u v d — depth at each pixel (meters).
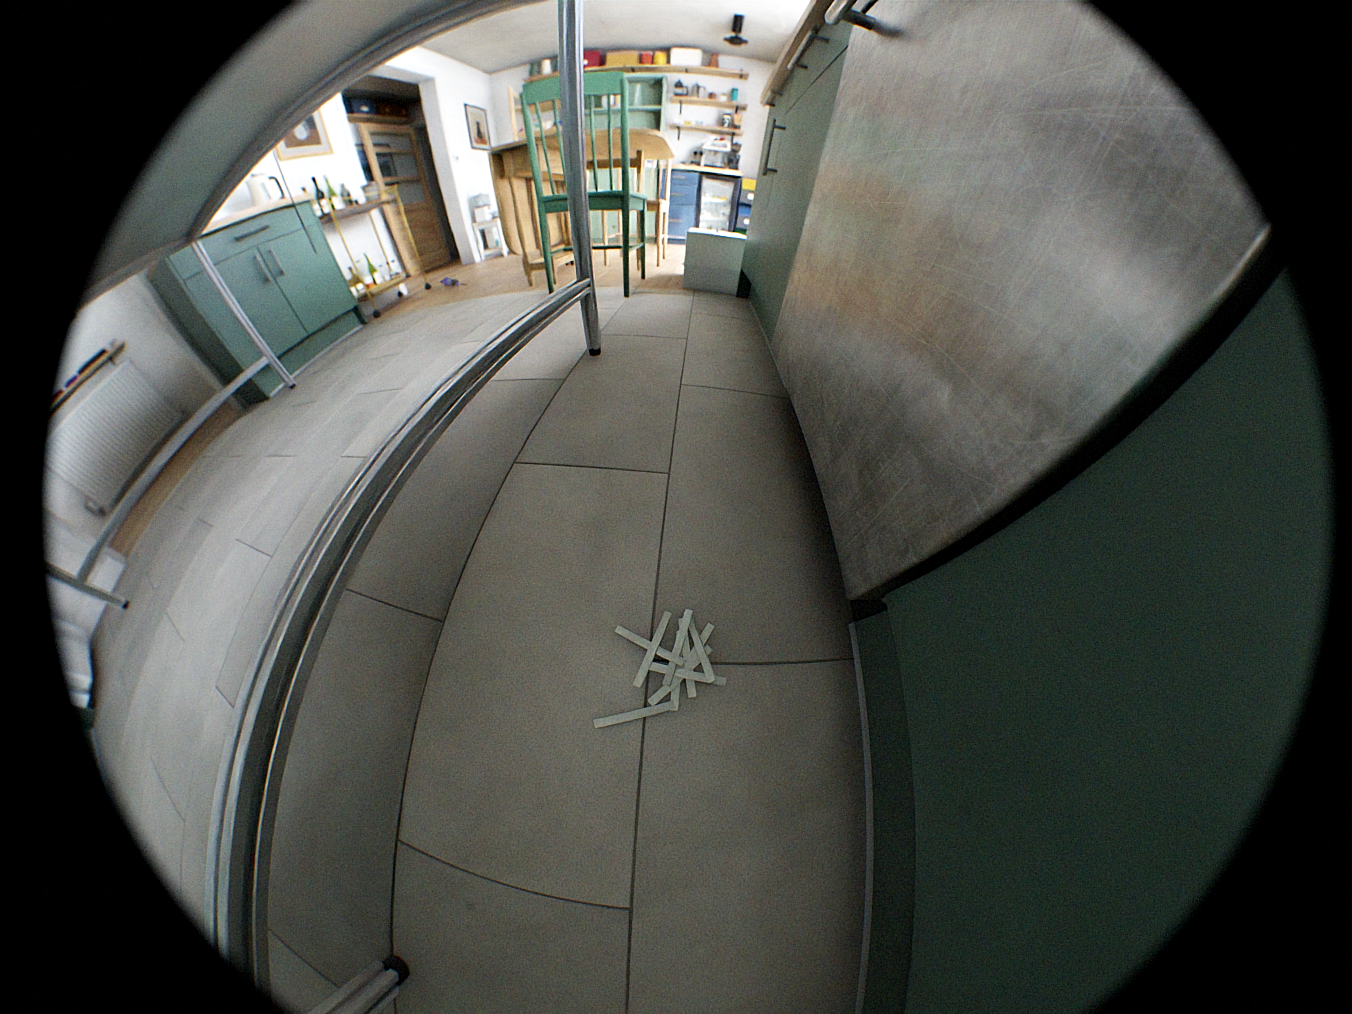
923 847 0.093
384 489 0.183
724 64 1.064
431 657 0.266
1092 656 0.053
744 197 2.138
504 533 0.381
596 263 1.637
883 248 0.188
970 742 0.101
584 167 0.337
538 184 0.646
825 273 0.311
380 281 1.167
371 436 0.479
